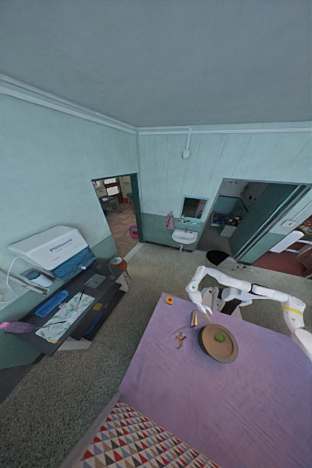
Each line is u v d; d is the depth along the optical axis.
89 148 1.090
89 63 0.498
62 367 1.301
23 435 0.981
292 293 2.110
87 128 1.021
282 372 0.906
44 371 1.273
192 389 0.827
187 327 1.131
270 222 1.931
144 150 1.697
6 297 0.888
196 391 0.821
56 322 1.046
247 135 1.286
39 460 0.903
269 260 2.798
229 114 1.002
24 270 0.936
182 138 1.473
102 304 1.517
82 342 1.280
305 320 1.754
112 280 1.418
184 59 0.463
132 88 0.669
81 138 1.003
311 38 0.369
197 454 0.630
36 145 0.775
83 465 0.362
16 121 0.673
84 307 1.157
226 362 0.799
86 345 1.378
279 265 2.672
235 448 0.662
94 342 1.482
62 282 1.287
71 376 1.249
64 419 1.045
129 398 0.790
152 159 1.747
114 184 5.097
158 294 2.026
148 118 1.173
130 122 1.328
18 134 0.694
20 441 0.960
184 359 0.950
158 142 1.579
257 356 0.976
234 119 1.121
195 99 0.770
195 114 1.027
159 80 0.593
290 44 0.390
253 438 0.687
